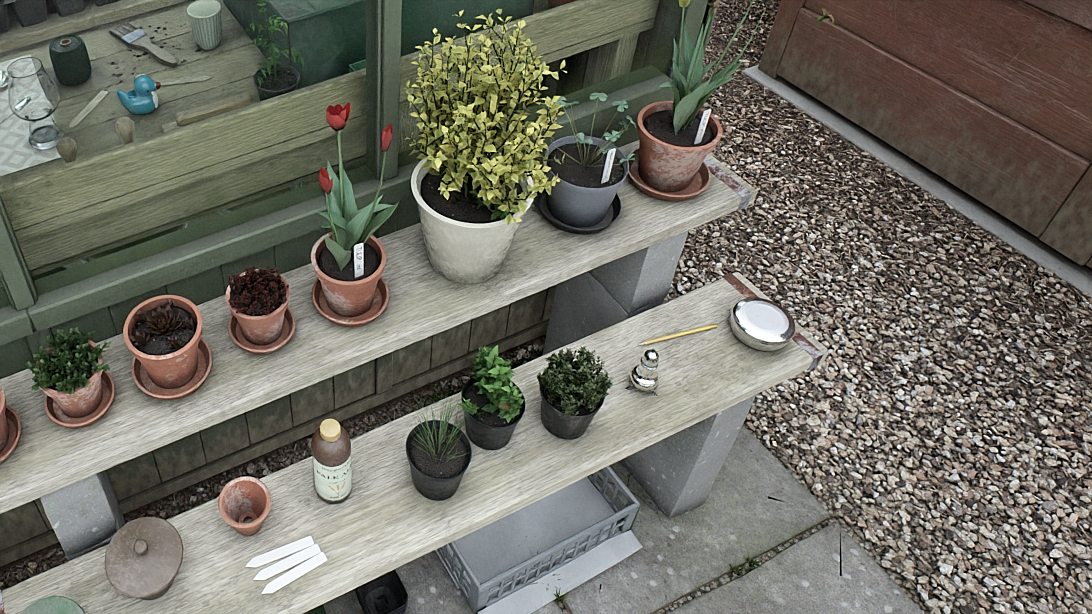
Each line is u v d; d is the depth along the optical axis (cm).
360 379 207.6
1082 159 220.3
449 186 139.4
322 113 162.4
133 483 195.7
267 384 143.8
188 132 152.5
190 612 137.3
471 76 139.9
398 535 143.9
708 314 172.5
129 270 154.4
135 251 157.8
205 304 158.1
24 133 171.5
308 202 163.9
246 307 142.3
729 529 186.2
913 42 252.6
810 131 280.7
